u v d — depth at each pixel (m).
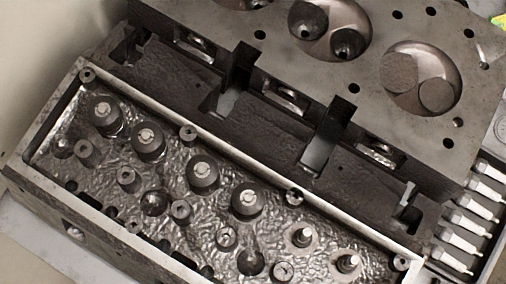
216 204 0.656
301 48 0.716
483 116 0.684
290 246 0.647
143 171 0.663
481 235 0.786
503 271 1.681
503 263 1.687
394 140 0.658
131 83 0.674
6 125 0.717
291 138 0.681
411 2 0.736
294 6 0.728
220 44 0.678
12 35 0.628
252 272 0.643
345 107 0.681
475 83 0.701
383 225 0.647
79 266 0.778
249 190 0.609
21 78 0.693
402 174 0.688
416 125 0.669
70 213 0.626
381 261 0.646
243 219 0.640
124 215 0.651
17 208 0.793
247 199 0.603
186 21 0.685
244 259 0.647
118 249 0.620
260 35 0.701
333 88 0.674
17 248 0.946
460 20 0.735
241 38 0.685
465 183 0.653
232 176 0.664
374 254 0.647
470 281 0.775
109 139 0.670
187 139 0.647
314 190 0.652
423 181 0.678
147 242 0.641
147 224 0.649
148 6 0.689
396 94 0.706
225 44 0.679
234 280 0.613
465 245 0.780
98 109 0.621
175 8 0.690
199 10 0.693
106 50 0.692
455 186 0.654
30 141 0.642
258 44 0.684
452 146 0.668
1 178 0.775
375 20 0.718
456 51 0.715
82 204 0.627
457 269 0.774
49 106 0.652
